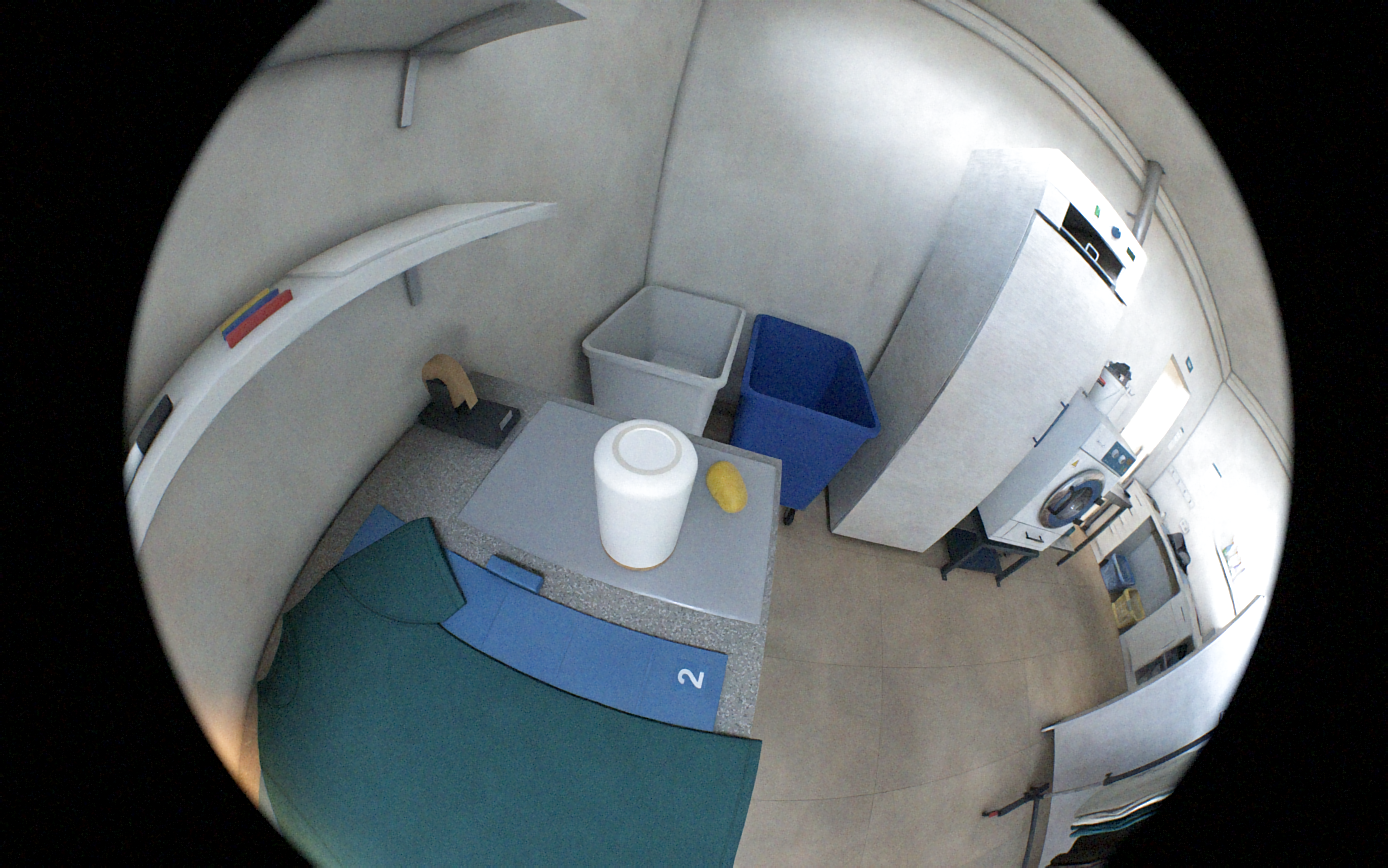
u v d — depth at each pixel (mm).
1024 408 915
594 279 1116
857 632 1261
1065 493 939
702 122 1082
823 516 1714
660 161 1200
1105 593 1506
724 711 310
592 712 276
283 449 209
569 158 650
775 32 699
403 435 480
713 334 1757
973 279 850
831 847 527
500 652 296
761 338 1719
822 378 1792
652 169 1166
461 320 561
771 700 1010
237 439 122
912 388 1191
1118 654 980
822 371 1767
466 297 550
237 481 122
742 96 967
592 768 225
